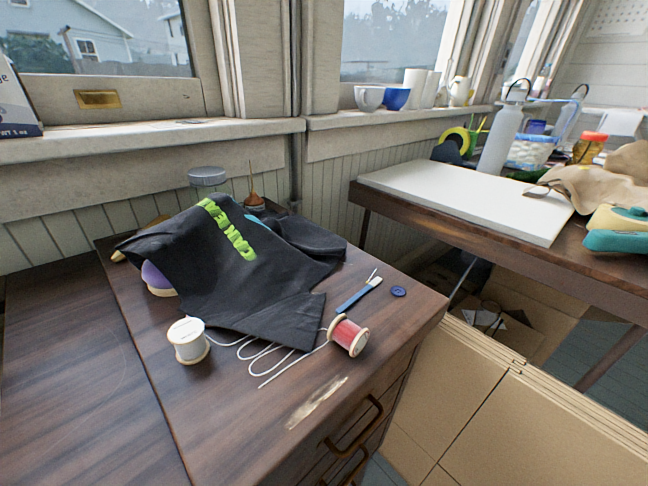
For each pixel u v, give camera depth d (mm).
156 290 344
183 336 258
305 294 358
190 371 264
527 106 1615
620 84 1790
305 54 595
